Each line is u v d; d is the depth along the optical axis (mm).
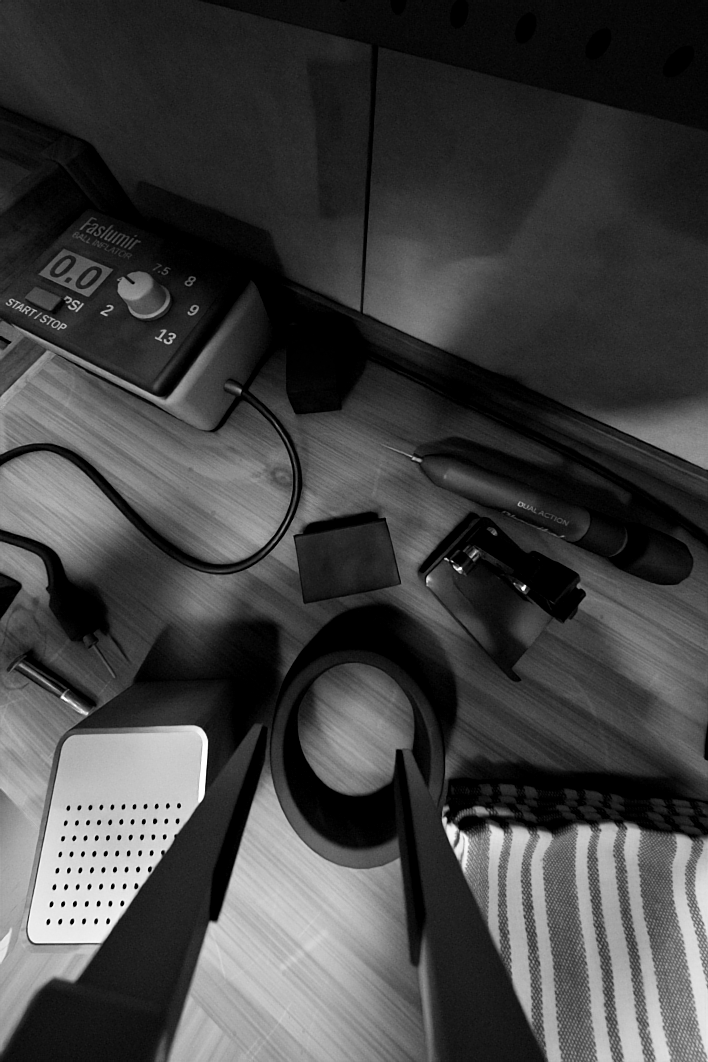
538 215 164
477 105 140
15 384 370
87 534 284
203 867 63
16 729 240
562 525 239
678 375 198
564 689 233
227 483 294
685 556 220
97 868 169
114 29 199
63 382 338
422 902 61
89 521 288
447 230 196
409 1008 187
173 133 246
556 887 192
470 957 55
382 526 227
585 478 282
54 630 260
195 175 274
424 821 74
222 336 247
